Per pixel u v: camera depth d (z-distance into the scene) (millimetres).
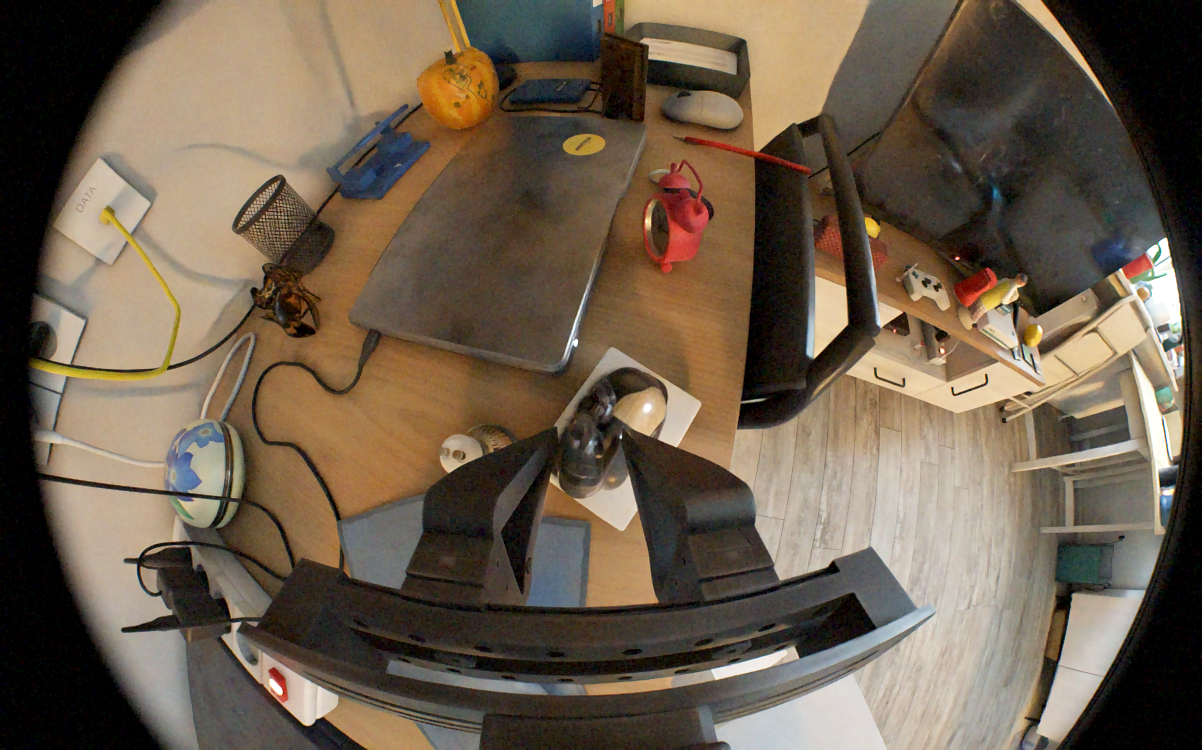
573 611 52
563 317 200
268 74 142
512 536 93
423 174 298
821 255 554
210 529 141
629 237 252
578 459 115
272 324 230
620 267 241
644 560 170
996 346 491
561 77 389
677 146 305
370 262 251
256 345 222
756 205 311
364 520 171
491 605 51
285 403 200
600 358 214
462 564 55
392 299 207
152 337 119
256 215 163
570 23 349
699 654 58
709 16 405
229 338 204
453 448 147
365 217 277
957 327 505
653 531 99
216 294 194
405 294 209
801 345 186
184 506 102
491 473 79
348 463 185
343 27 190
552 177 251
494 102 306
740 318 226
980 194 343
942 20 194
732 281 237
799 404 182
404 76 336
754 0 344
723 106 294
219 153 138
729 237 254
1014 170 253
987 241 413
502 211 236
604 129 281
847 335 158
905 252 577
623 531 176
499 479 76
